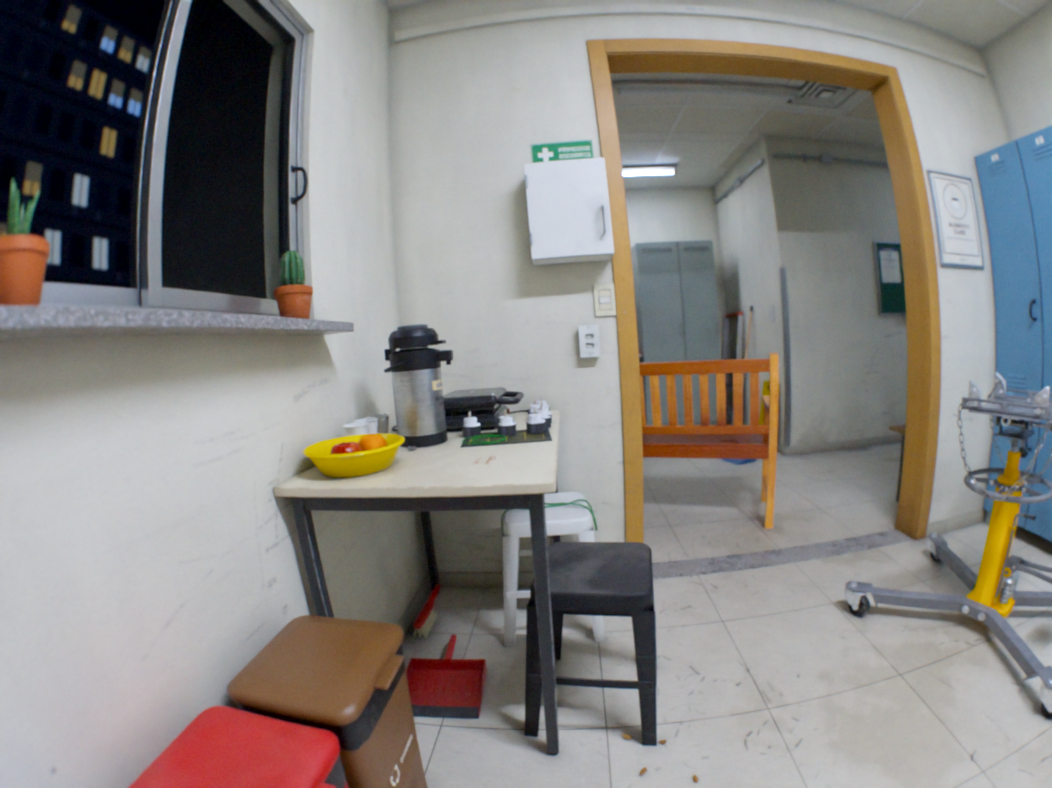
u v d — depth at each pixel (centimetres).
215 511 70.4
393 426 156.0
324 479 93.1
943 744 61.9
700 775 80.4
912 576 137.2
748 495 257.8
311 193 108.1
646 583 96.3
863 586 126.1
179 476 62.7
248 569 77.0
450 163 165.3
